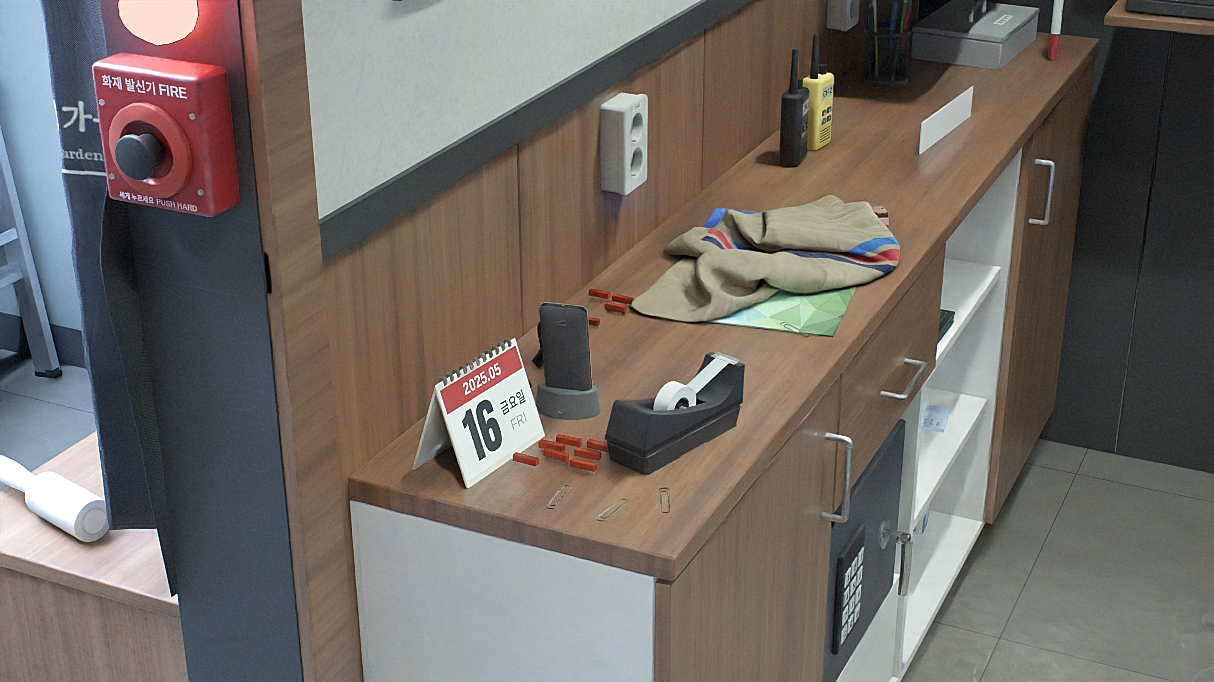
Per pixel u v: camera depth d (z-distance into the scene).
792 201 2.532
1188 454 3.621
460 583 1.782
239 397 1.668
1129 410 3.640
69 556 1.955
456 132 1.876
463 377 1.779
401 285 1.828
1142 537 3.387
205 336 1.657
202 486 1.739
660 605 1.681
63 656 1.997
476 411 1.790
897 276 2.274
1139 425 3.644
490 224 1.986
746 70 2.663
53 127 3.841
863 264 2.275
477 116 1.912
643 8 2.268
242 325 1.630
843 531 2.340
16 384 4.018
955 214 2.483
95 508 1.973
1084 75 3.279
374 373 1.810
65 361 4.114
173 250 1.631
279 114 1.543
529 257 2.094
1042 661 3.016
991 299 3.062
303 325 1.639
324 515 1.735
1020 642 3.068
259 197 1.563
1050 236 3.256
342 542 1.777
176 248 1.629
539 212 2.096
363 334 1.776
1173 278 3.490
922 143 2.720
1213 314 3.483
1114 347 3.601
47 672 2.021
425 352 1.901
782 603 2.035
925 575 3.078
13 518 2.032
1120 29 3.345
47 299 4.062
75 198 1.755
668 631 1.690
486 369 1.807
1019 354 3.181
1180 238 3.452
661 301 2.191
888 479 2.525
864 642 2.581
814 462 2.052
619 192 2.235
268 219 1.568
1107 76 3.391
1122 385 3.626
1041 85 3.060
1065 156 3.249
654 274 2.284
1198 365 3.537
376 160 1.739
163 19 1.484
